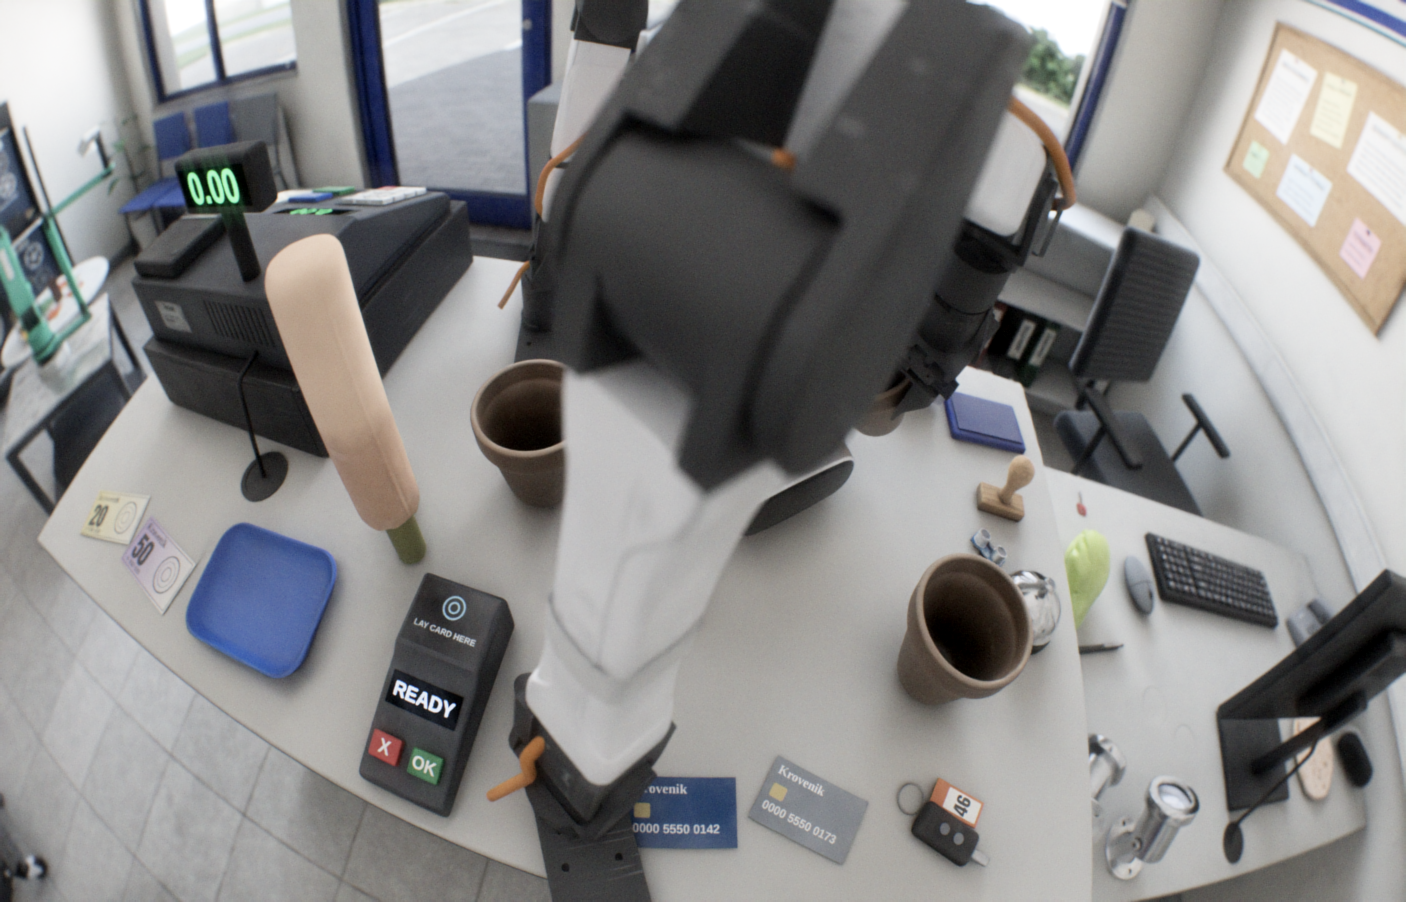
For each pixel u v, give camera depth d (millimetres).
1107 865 480
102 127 1886
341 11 1805
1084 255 1927
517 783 318
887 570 541
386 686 386
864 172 104
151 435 537
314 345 292
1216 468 1277
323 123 2221
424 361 659
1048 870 354
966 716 449
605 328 156
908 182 99
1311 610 701
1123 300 1198
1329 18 511
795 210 116
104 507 455
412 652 398
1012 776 412
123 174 2226
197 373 503
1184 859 463
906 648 440
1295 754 449
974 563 439
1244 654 669
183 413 567
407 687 387
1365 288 628
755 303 114
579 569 196
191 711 1079
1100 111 1548
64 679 968
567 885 336
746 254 115
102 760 884
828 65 143
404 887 970
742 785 406
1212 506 1274
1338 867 415
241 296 428
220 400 529
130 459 508
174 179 2215
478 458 576
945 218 120
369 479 381
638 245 130
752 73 132
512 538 523
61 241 1729
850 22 133
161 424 550
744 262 115
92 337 1235
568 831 331
